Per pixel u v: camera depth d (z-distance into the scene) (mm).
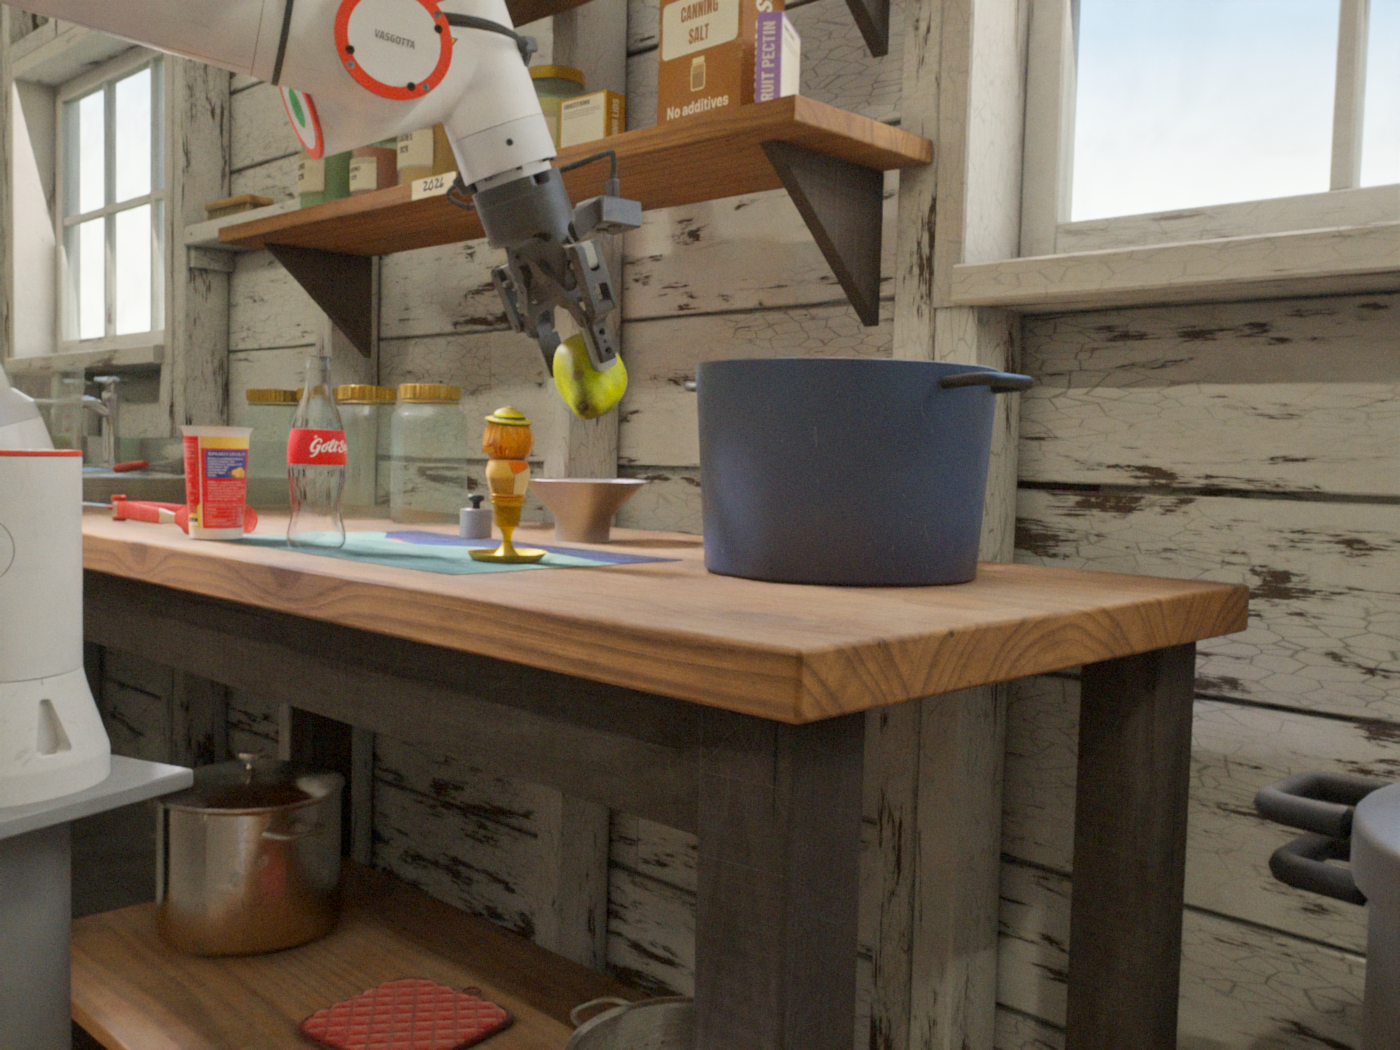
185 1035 1402
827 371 936
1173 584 1045
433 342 2090
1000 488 1312
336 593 961
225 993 1512
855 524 948
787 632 701
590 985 1561
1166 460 1226
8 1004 783
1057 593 948
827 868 719
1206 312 1195
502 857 1992
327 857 1689
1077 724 1299
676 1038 1233
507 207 1018
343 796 2020
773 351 1574
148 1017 1444
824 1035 726
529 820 1940
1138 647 919
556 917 1747
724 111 1186
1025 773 1343
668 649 709
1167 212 1219
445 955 1642
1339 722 1124
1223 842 1197
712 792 730
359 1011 1447
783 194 1557
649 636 720
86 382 2747
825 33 1506
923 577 967
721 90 1294
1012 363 1316
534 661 794
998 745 1342
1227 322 1182
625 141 1282
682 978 1713
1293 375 1141
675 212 1686
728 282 1623
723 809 724
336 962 1610
